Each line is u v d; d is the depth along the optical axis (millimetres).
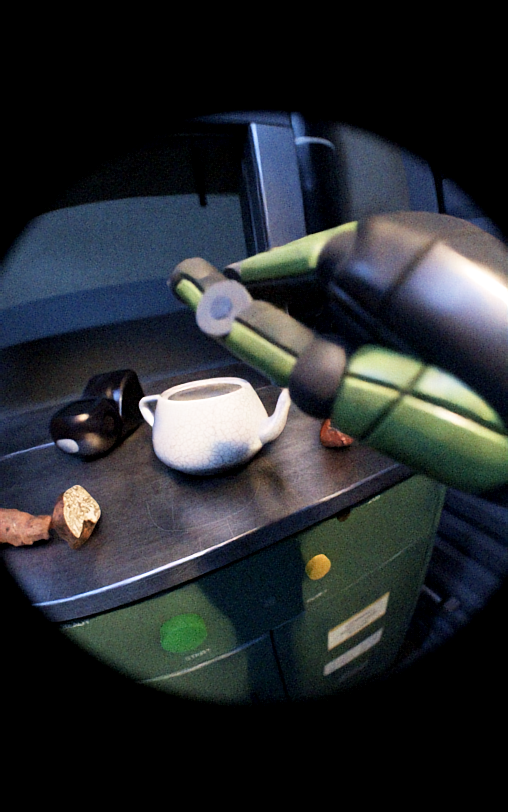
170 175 715
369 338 56
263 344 67
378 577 324
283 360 65
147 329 824
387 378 51
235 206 820
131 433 406
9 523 183
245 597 230
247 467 272
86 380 789
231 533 192
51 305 693
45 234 628
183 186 740
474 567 484
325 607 293
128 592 162
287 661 302
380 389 51
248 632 248
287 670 312
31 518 196
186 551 180
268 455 289
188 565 175
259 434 256
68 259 677
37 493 270
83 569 170
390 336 51
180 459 236
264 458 285
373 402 52
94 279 722
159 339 847
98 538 199
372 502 266
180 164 715
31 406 739
